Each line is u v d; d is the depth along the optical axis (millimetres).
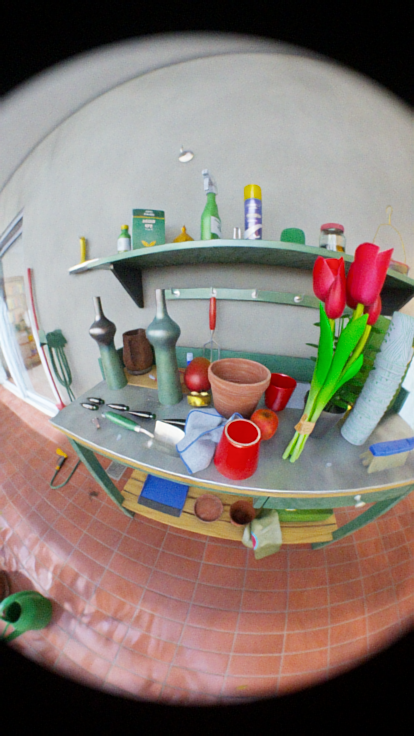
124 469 1056
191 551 589
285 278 499
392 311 341
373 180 201
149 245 445
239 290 545
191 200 449
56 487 788
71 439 420
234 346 652
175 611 286
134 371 640
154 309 669
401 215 217
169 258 458
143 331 662
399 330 190
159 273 599
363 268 117
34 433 1207
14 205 522
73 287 719
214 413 404
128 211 504
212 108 205
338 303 157
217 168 369
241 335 627
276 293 516
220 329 638
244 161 334
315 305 493
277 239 449
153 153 361
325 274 175
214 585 416
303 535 474
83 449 456
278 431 378
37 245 651
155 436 366
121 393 536
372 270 108
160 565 505
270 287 527
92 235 576
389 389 223
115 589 341
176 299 629
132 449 329
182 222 494
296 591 313
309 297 489
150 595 350
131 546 580
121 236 440
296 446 272
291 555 503
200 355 684
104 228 553
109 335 467
